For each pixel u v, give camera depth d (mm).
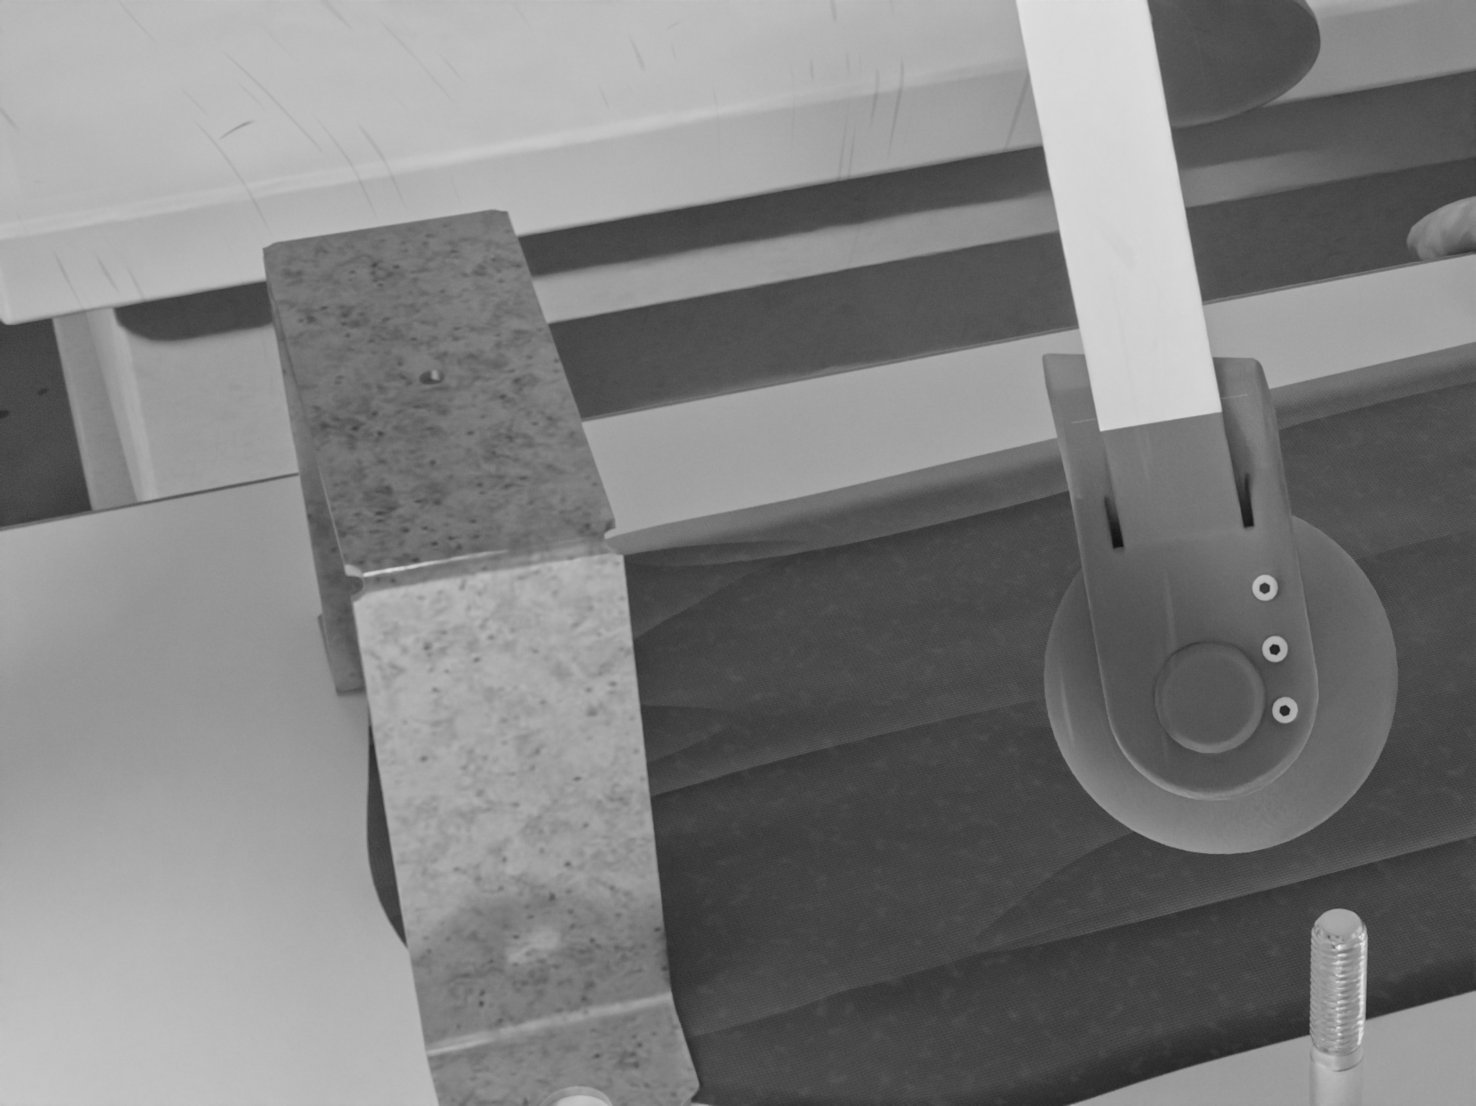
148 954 661
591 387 1083
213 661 720
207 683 715
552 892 632
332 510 600
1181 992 659
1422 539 754
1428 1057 651
